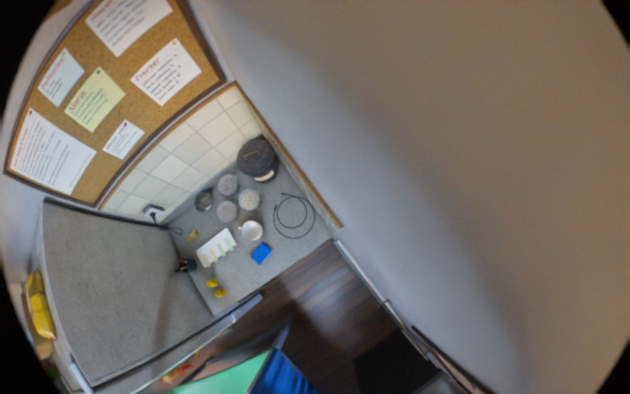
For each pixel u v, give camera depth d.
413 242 0.158
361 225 0.307
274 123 0.440
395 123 0.087
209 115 0.666
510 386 0.092
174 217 0.997
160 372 0.344
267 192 1.064
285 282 1.792
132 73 0.305
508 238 0.059
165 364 0.394
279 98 0.248
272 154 0.916
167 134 0.574
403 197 0.127
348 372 1.541
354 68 0.084
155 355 0.386
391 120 0.088
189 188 0.928
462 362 0.251
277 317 1.700
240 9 0.136
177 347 0.521
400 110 0.078
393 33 0.052
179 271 0.840
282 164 1.105
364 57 0.073
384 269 0.378
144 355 0.341
